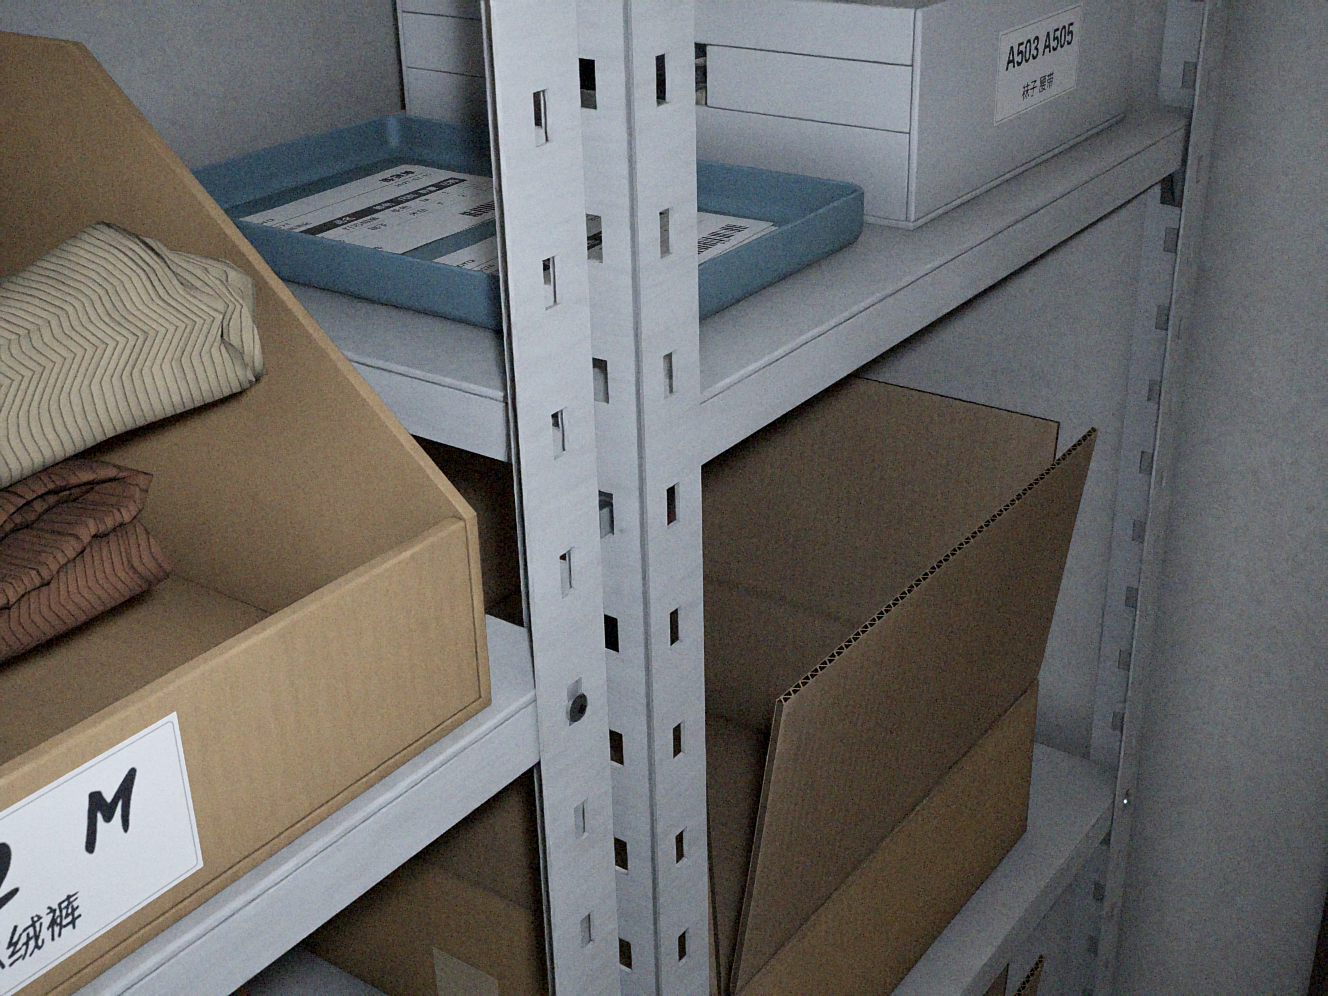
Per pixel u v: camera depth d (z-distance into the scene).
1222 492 1.082
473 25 0.884
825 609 1.153
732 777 1.180
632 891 0.658
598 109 0.525
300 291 0.718
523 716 0.553
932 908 1.008
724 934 1.031
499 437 0.616
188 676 0.436
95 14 0.868
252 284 0.503
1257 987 1.207
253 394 0.556
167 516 0.613
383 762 0.510
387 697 0.504
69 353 0.448
